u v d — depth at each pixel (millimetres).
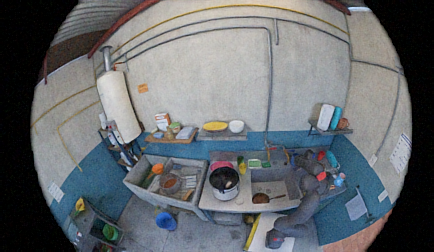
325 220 697
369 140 390
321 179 428
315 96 790
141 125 1182
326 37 475
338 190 607
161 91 965
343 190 578
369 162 350
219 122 979
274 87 829
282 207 700
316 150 1061
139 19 560
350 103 646
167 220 1258
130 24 575
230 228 1175
